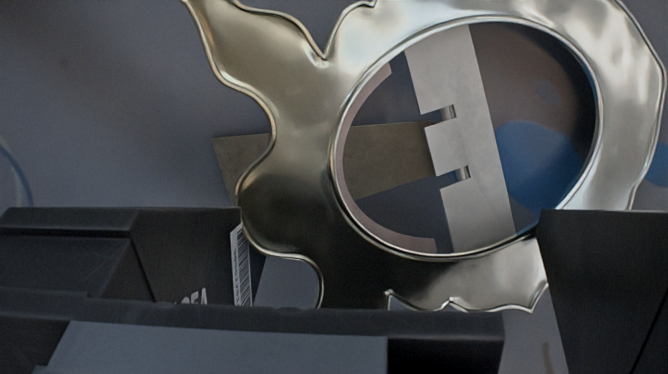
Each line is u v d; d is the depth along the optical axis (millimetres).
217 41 142
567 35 171
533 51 190
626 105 180
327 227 156
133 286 89
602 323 112
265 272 216
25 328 73
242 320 69
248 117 204
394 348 67
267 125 204
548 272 158
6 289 76
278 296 218
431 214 206
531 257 176
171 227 103
